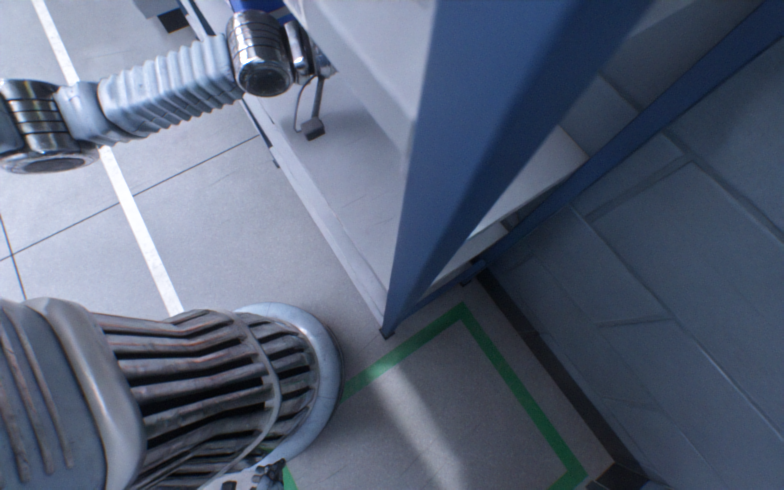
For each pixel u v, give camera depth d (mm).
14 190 1352
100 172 1391
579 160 510
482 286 1274
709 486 735
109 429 284
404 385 1149
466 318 1231
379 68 119
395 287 337
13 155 350
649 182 490
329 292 1249
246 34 345
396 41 123
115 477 273
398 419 1113
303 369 857
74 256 1267
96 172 1390
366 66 122
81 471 246
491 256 927
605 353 810
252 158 1435
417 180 132
